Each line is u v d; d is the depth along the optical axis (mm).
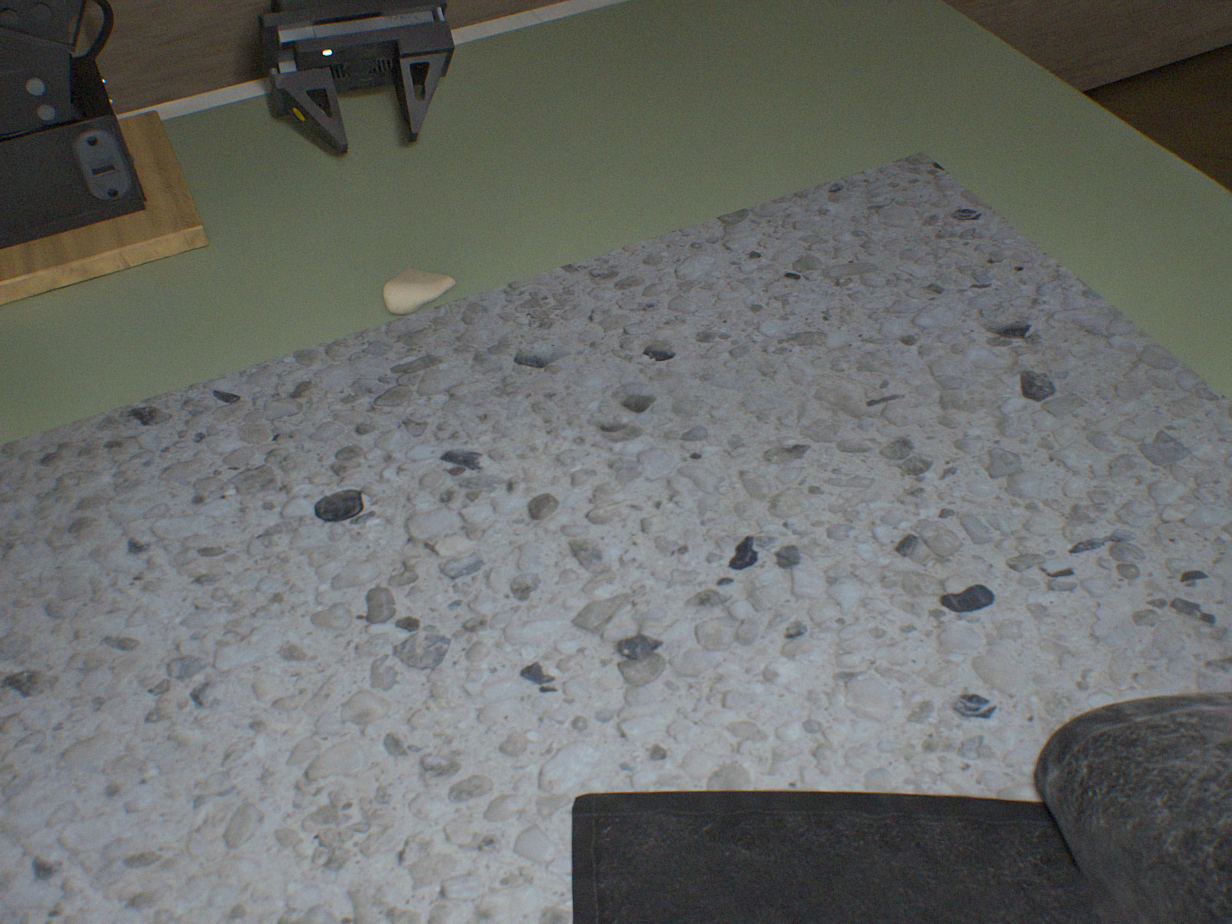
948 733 508
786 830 476
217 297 738
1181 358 664
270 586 578
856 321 695
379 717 525
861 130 838
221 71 1527
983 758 499
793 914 453
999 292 707
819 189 788
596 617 557
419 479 622
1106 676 524
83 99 747
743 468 618
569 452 631
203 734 522
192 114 891
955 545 578
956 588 560
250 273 753
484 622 558
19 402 679
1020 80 876
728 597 562
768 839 474
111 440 652
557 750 510
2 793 507
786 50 921
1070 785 436
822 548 580
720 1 981
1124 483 600
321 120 706
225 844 487
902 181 790
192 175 834
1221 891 374
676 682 531
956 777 494
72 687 542
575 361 681
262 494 620
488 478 621
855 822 477
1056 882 457
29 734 526
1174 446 616
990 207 766
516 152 837
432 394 667
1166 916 399
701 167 815
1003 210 766
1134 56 2259
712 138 839
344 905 467
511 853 479
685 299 715
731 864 467
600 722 518
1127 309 695
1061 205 768
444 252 760
